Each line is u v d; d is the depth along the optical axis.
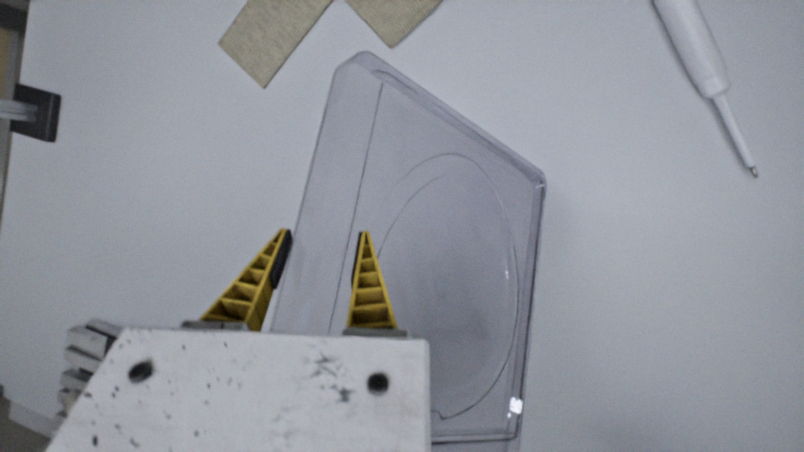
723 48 0.360
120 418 0.112
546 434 0.421
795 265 0.362
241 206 0.472
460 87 0.410
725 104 0.349
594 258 0.397
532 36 0.392
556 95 0.392
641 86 0.376
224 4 0.455
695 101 0.368
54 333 0.548
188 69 0.472
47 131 0.508
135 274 0.512
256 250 0.473
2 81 1.579
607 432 0.408
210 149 0.474
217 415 0.112
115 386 0.119
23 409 0.575
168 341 0.130
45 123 0.506
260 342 0.129
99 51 0.495
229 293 0.176
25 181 0.536
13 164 0.538
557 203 0.400
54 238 0.534
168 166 0.488
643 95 0.376
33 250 0.543
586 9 0.380
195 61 0.469
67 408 0.423
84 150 0.512
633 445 0.404
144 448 0.106
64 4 0.500
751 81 0.357
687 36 0.345
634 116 0.379
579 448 0.415
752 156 0.351
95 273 0.525
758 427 0.379
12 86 1.568
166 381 0.120
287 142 0.454
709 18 0.360
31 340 0.557
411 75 0.419
